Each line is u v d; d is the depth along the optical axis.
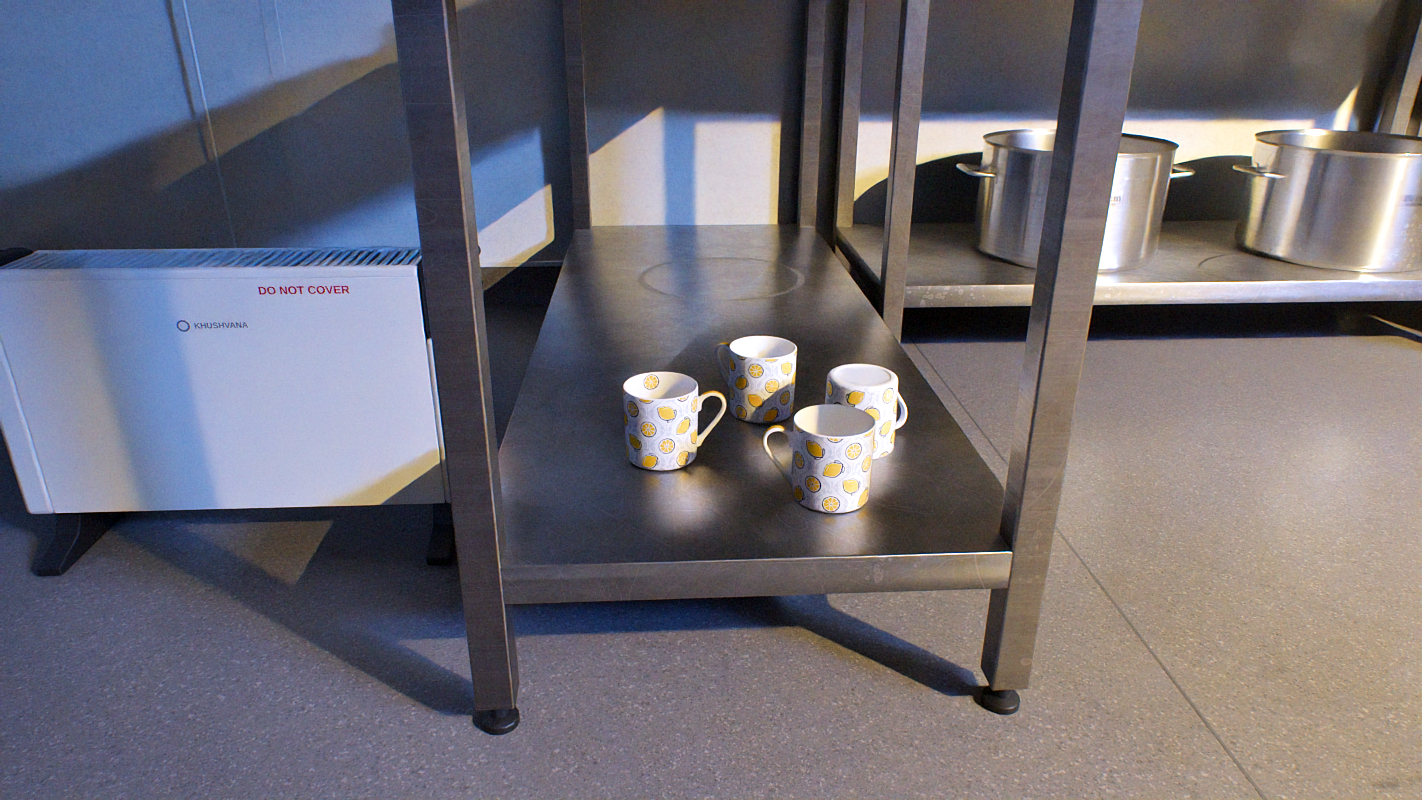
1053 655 1.025
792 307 1.555
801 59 2.037
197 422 1.140
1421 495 1.365
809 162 2.056
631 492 0.966
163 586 1.138
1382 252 1.755
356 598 1.117
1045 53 2.063
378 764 0.874
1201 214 2.228
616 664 1.008
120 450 1.147
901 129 1.568
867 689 0.973
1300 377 1.796
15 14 1.910
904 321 2.100
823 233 2.189
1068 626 1.073
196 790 0.844
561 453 1.048
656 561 0.847
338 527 1.267
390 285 1.089
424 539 1.240
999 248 1.828
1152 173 1.706
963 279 1.719
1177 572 1.176
